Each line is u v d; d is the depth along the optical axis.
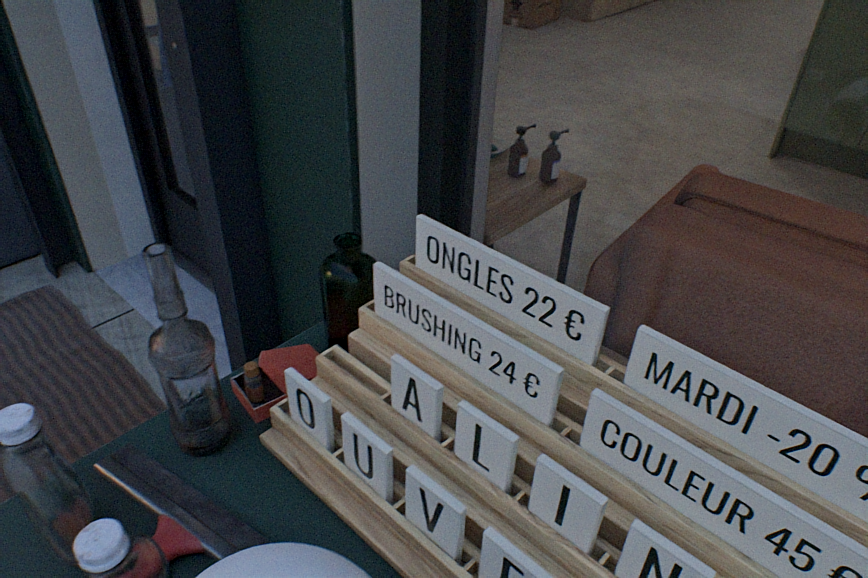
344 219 0.967
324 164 0.943
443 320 0.605
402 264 0.699
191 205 2.041
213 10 0.912
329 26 0.810
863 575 0.409
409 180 1.011
